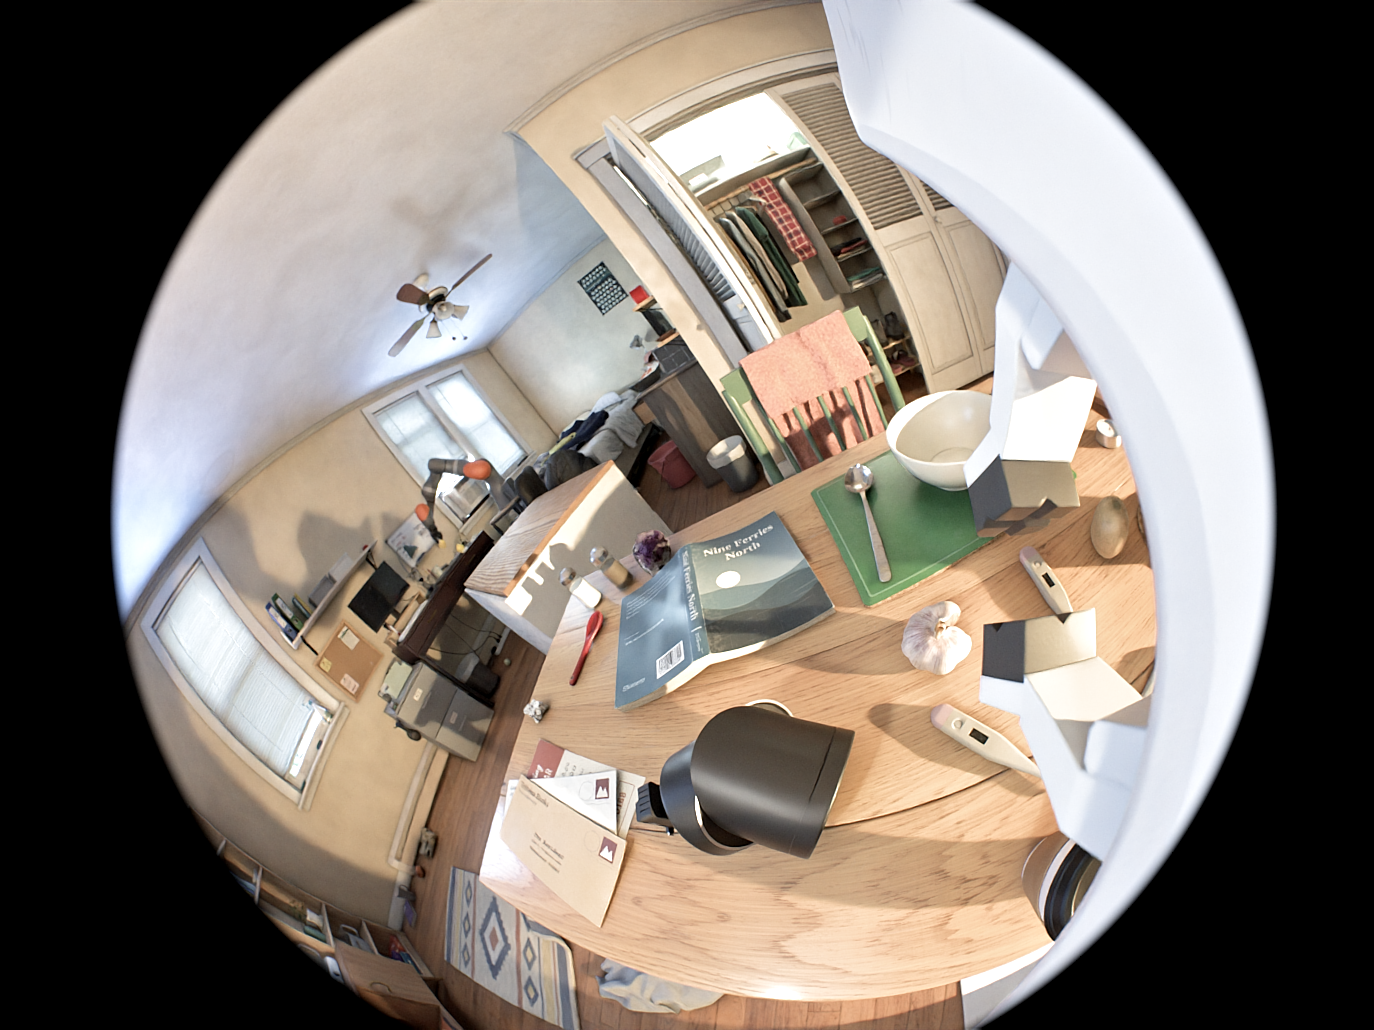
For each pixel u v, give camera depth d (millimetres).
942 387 1493
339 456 1704
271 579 938
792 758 144
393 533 2046
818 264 1764
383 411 2236
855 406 744
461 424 3154
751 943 96
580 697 407
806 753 144
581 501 1084
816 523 406
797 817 118
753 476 2040
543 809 269
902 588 263
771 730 166
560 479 2297
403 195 665
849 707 221
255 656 643
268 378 675
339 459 1701
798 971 63
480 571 1261
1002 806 90
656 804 165
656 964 93
